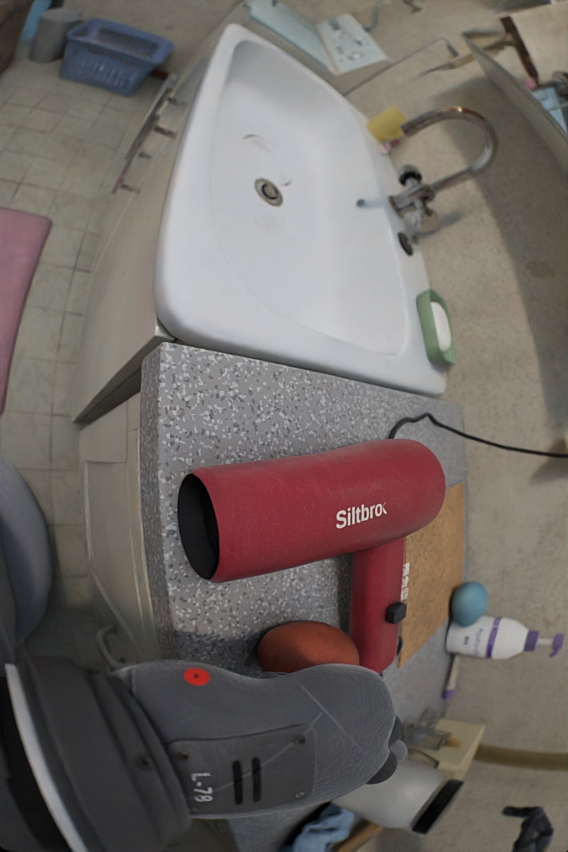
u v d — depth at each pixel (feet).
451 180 1.449
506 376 1.501
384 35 2.044
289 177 1.829
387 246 1.628
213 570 0.482
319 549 0.506
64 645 1.972
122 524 1.092
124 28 2.198
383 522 0.586
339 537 0.525
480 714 1.148
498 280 1.536
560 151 0.962
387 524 0.595
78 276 2.717
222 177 1.428
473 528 1.546
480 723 1.117
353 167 1.822
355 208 1.792
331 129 1.925
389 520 0.594
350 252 1.788
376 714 0.214
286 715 0.192
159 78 3.513
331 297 1.787
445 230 1.785
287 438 0.758
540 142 1.187
